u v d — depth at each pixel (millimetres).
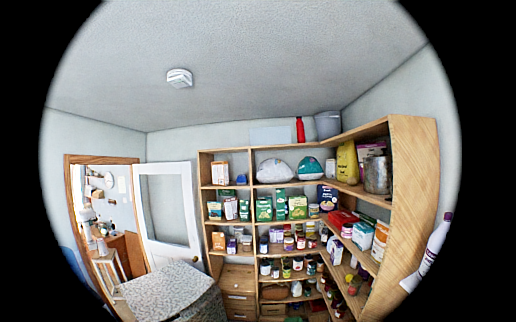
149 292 708
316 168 1235
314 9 323
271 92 990
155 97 874
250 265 1521
